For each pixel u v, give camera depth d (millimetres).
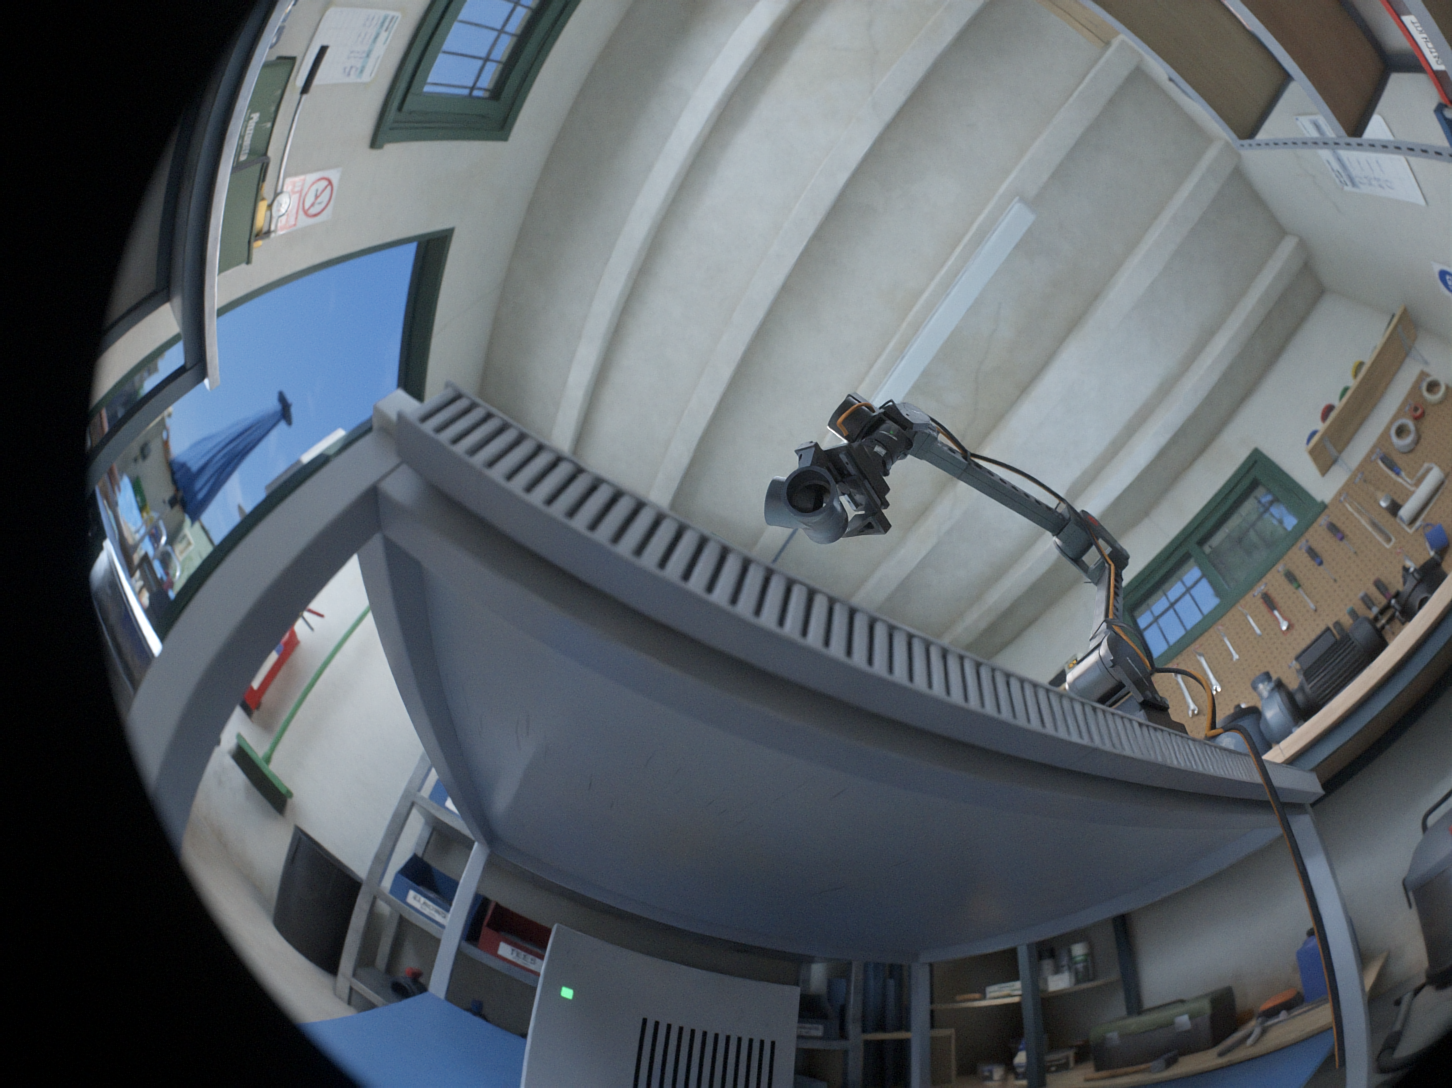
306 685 687
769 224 1752
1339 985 181
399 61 482
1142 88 1365
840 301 1915
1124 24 756
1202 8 671
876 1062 763
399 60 479
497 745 376
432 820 709
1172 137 1461
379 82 471
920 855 437
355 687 876
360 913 304
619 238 1667
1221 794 358
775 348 2019
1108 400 2096
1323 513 1391
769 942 835
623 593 213
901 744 258
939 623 2811
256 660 79
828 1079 684
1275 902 799
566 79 1250
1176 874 602
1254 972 659
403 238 1000
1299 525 1507
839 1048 686
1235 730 370
